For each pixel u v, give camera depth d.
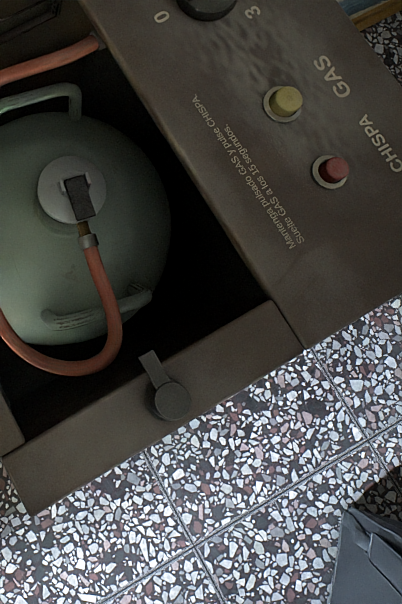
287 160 0.473
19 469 0.417
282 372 1.184
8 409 0.428
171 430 0.424
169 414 0.407
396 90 0.489
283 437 1.155
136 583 1.093
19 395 1.098
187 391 0.412
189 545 1.109
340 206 0.465
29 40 0.723
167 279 1.036
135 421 0.425
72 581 1.093
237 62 0.494
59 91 0.651
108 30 0.500
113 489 1.131
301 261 0.454
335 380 1.181
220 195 0.466
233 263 0.753
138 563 1.101
